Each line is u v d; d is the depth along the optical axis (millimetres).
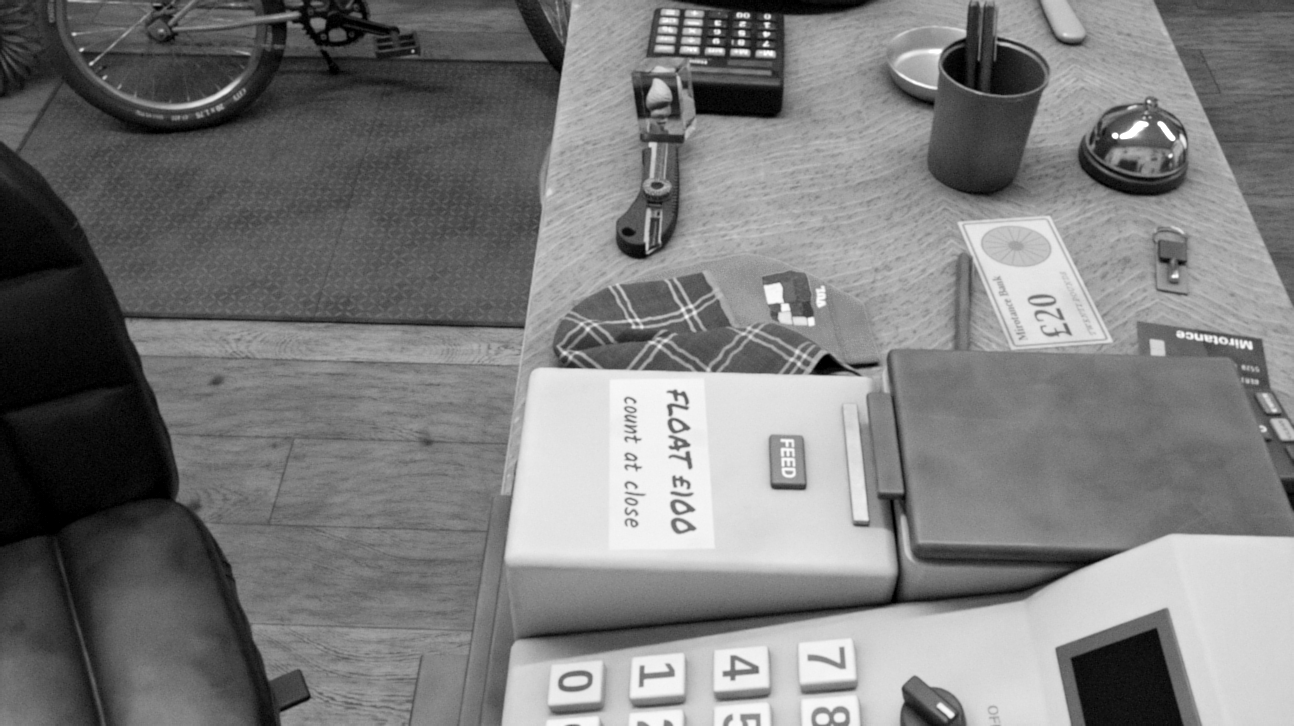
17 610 1266
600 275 945
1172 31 3202
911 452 563
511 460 822
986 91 995
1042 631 525
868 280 942
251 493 2173
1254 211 2711
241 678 1221
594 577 551
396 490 2179
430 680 625
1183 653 479
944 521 537
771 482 573
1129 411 581
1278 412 817
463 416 2296
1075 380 594
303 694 1385
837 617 554
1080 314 918
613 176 1026
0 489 1308
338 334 2439
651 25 1183
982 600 544
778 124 1077
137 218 2668
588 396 611
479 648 621
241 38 3155
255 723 1190
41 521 1359
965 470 557
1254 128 2918
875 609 553
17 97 2977
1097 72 1134
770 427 598
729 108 1079
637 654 563
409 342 2425
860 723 512
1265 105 2981
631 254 956
